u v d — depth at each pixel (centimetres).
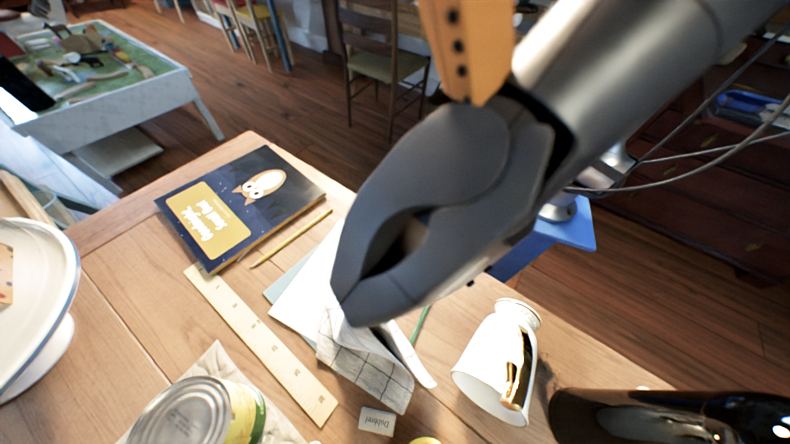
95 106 113.2
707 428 15.3
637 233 141.9
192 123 178.4
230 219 41.6
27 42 135.9
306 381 29.9
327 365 31.2
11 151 152.5
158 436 19.0
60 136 109.2
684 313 115.7
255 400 25.9
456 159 9.4
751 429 13.7
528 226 14.0
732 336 110.7
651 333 109.5
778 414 13.6
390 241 12.8
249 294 35.9
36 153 152.6
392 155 11.1
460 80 9.5
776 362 105.3
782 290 125.6
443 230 9.4
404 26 139.2
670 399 18.3
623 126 9.1
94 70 130.3
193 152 160.8
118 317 33.2
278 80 220.9
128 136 149.5
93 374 29.4
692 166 109.6
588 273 125.2
